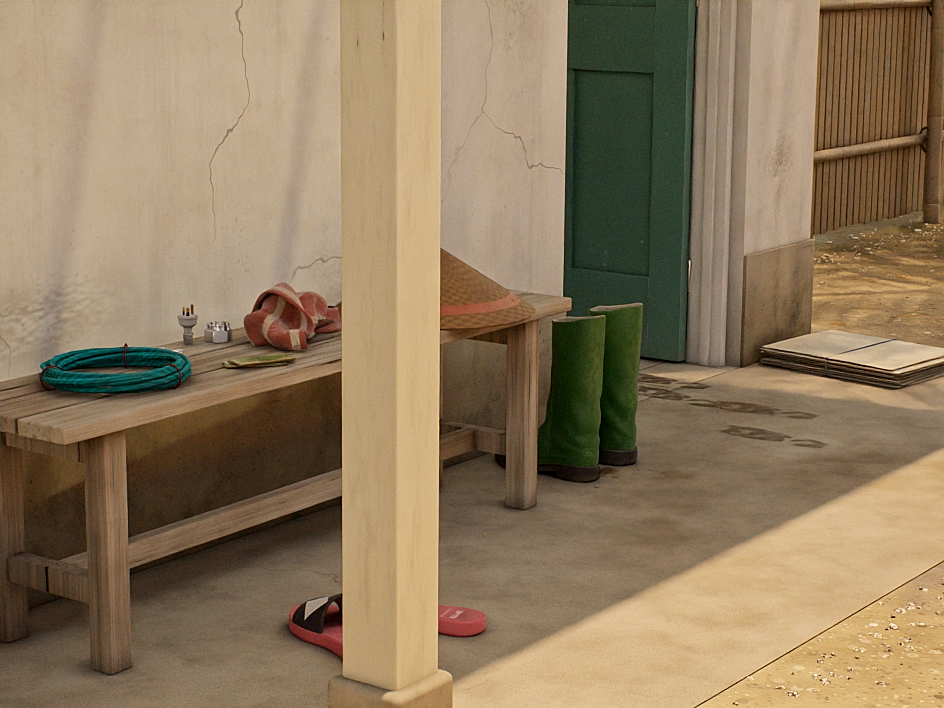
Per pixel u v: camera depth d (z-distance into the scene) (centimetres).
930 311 649.9
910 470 455.1
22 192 345.3
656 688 321.9
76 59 351.3
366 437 251.3
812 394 530.3
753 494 434.6
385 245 244.5
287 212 401.2
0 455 333.3
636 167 565.2
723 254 557.1
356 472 253.3
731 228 557.8
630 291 571.5
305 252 407.2
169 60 369.5
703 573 380.3
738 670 330.1
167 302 377.2
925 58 848.6
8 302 346.0
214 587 370.2
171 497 383.1
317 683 323.0
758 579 377.0
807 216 585.2
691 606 361.5
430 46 243.7
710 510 422.2
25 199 346.1
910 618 355.9
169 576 376.3
